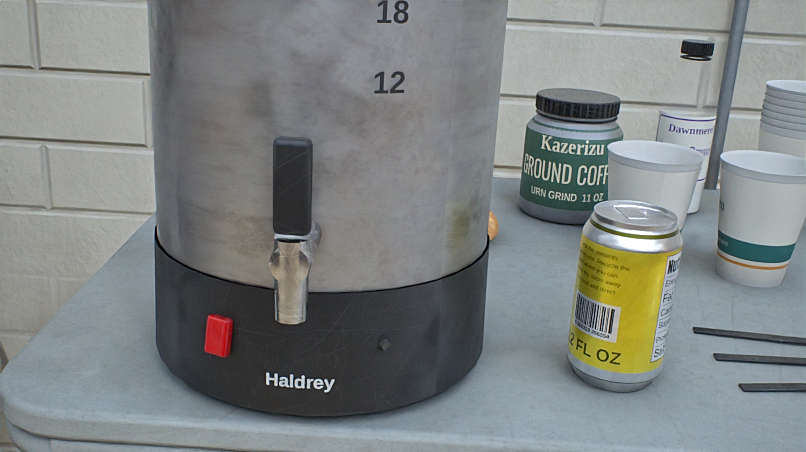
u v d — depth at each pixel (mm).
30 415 545
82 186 1267
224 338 524
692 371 636
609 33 1172
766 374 638
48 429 546
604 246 569
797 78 1183
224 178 504
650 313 575
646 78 1190
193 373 557
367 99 481
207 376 549
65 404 550
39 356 606
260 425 541
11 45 1203
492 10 518
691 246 895
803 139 928
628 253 561
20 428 556
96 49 1201
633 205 610
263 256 510
